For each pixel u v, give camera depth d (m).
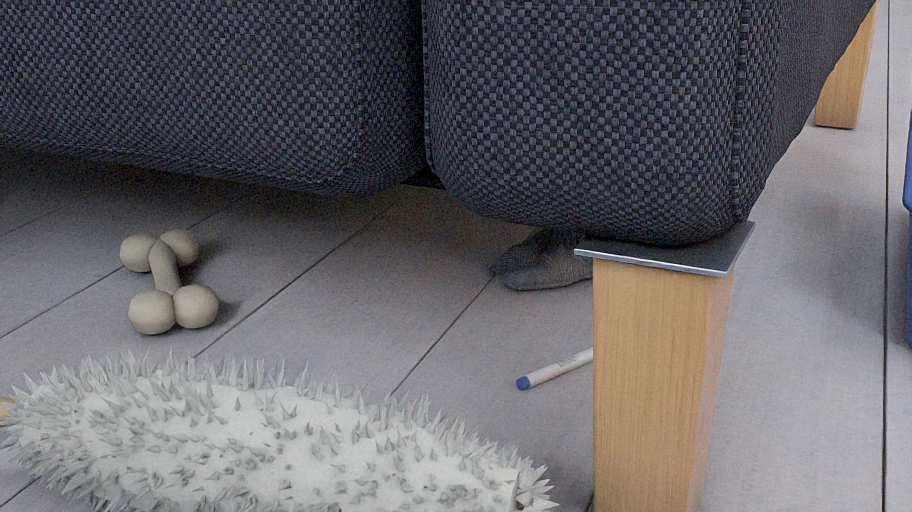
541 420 0.626
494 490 0.457
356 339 0.726
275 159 0.511
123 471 0.491
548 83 0.436
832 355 0.700
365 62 0.482
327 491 0.461
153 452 0.484
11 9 0.541
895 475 0.571
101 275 0.831
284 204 0.981
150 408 0.486
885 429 0.619
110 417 0.490
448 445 0.469
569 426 0.619
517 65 0.439
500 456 0.466
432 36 0.464
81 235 0.913
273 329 0.741
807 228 0.919
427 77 0.477
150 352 0.709
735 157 0.431
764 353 0.703
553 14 0.425
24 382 0.672
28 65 0.550
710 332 0.473
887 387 0.660
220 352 0.709
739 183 0.439
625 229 0.459
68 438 0.503
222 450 0.473
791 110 0.505
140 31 0.515
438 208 0.972
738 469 0.577
